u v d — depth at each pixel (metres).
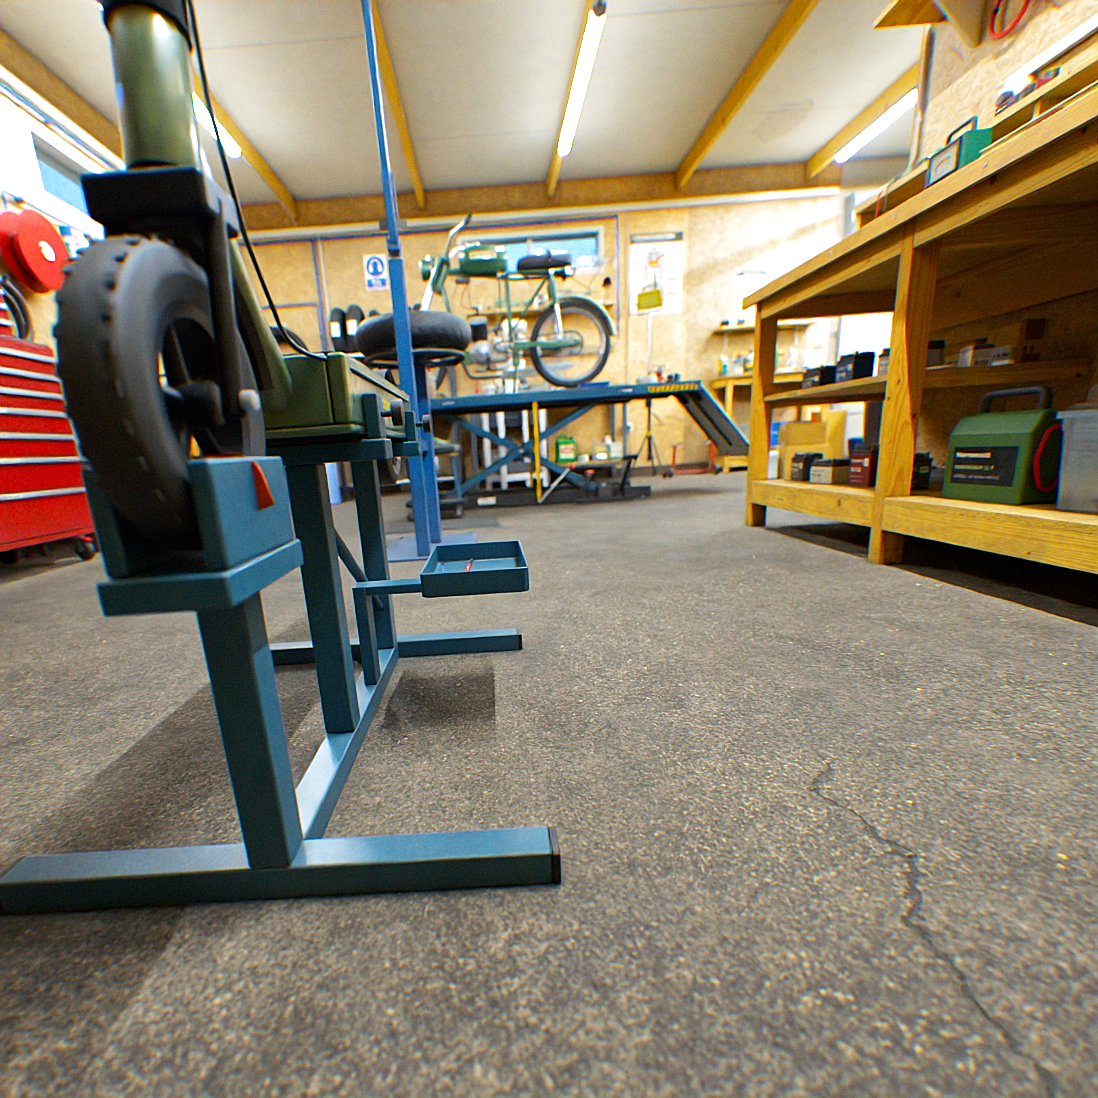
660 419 5.903
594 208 5.370
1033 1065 0.359
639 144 4.794
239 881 0.533
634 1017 0.406
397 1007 0.426
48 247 3.083
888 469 1.570
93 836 0.652
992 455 1.355
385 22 3.248
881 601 1.301
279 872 0.531
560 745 0.778
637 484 5.010
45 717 0.987
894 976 0.423
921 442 2.263
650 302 5.274
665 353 5.738
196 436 0.450
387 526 3.289
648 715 0.845
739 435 3.766
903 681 0.897
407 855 0.534
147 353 0.348
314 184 5.099
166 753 0.832
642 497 3.817
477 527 2.979
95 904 0.540
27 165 3.223
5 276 2.752
